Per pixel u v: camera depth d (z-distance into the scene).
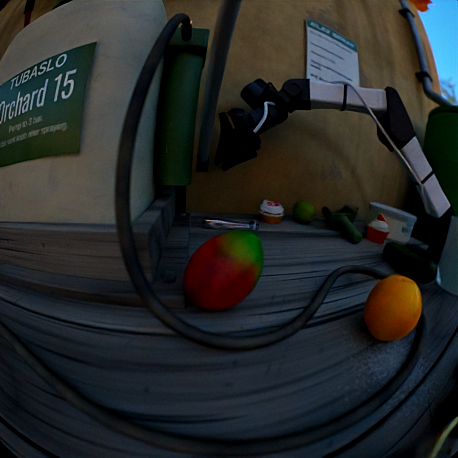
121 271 0.167
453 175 0.344
